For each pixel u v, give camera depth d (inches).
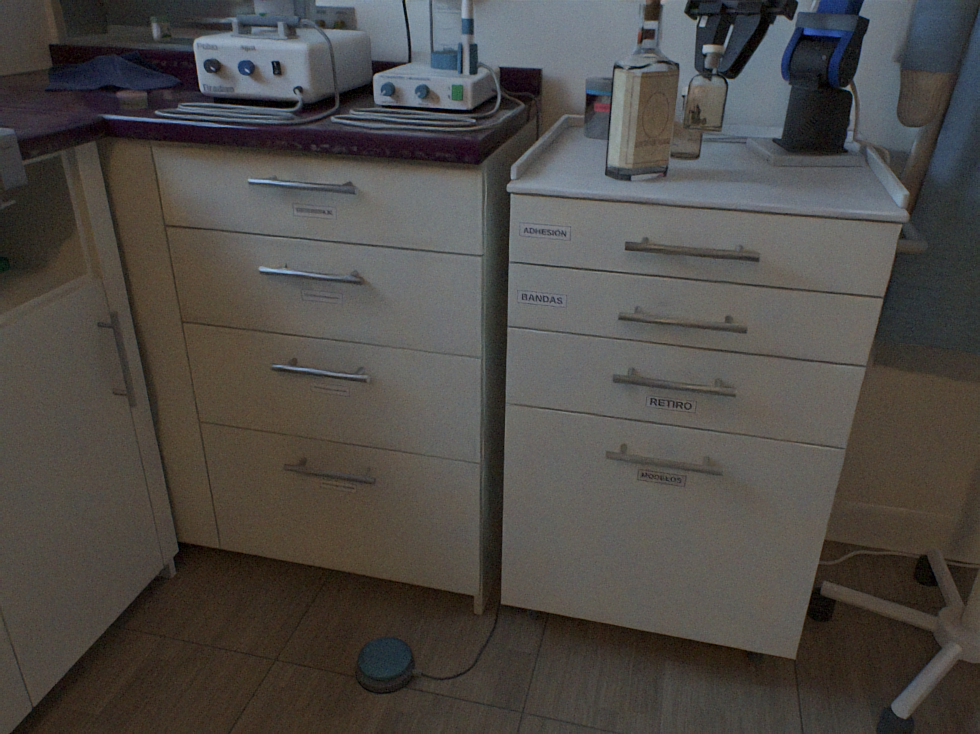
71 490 51.27
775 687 55.82
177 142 48.62
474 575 58.95
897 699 51.46
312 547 61.63
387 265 49.70
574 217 43.55
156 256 53.50
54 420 49.11
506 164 51.02
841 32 46.58
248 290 52.93
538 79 58.40
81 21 68.45
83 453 51.90
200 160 49.66
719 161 49.20
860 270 41.19
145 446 58.00
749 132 55.97
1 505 45.99
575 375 47.67
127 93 50.24
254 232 50.94
